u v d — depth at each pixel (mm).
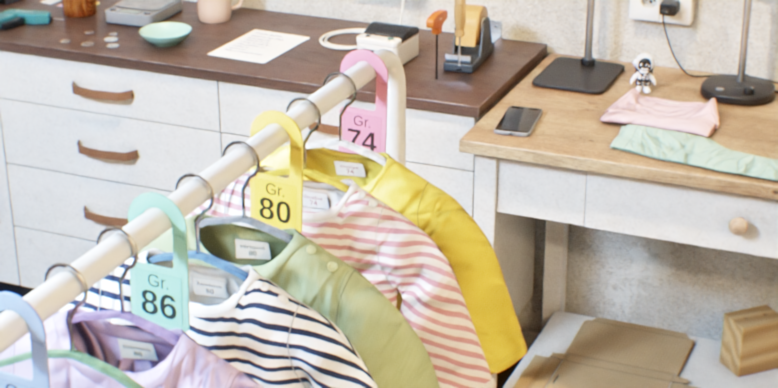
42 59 3390
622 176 2760
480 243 1626
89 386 1292
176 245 1304
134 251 1240
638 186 2790
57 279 1170
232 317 1368
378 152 1714
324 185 1585
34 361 1131
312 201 1608
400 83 1765
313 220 1570
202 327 1382
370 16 3540
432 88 3083
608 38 3322
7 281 3696
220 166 1389
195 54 3301
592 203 2841
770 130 2905
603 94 3105
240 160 1413
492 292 1648
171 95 3284
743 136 2876
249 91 3198
